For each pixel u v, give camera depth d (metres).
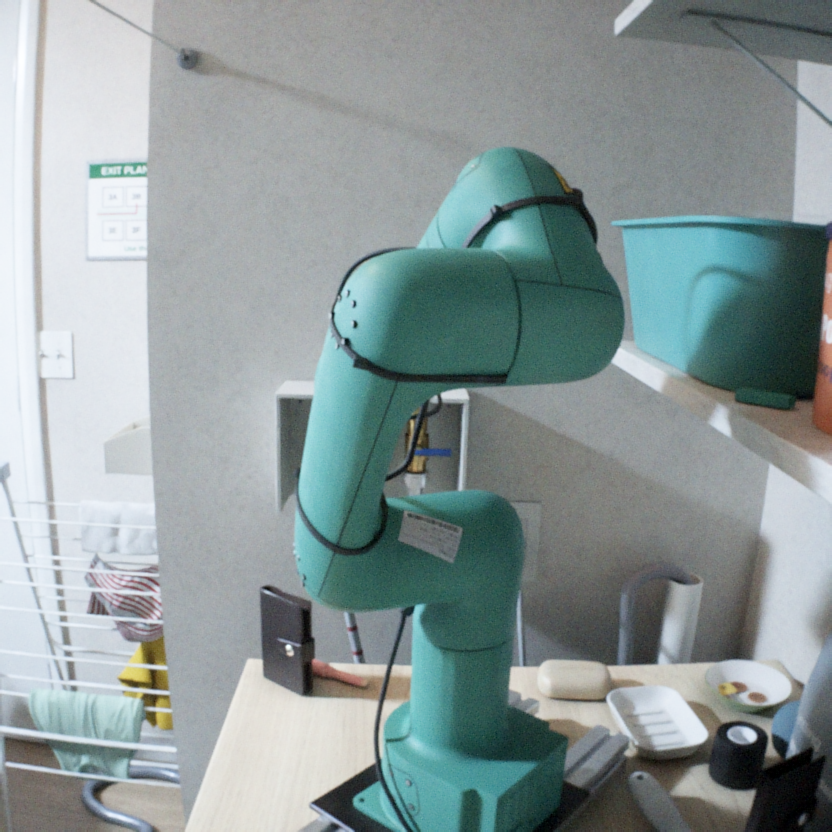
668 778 0.746
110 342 1.867
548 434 1.044
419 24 0.933
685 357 0.653
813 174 0.920
